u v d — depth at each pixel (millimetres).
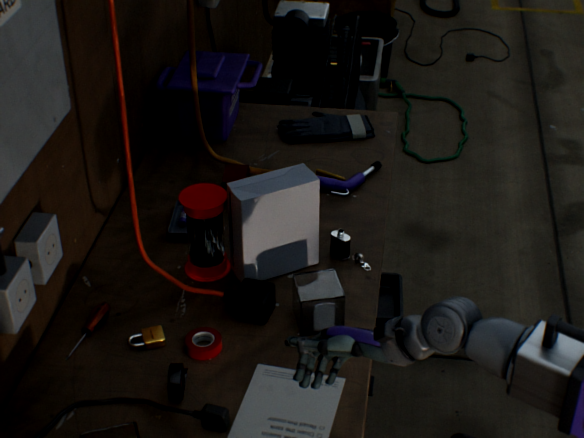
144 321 1639
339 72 2765
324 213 1922
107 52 1835
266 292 1618
